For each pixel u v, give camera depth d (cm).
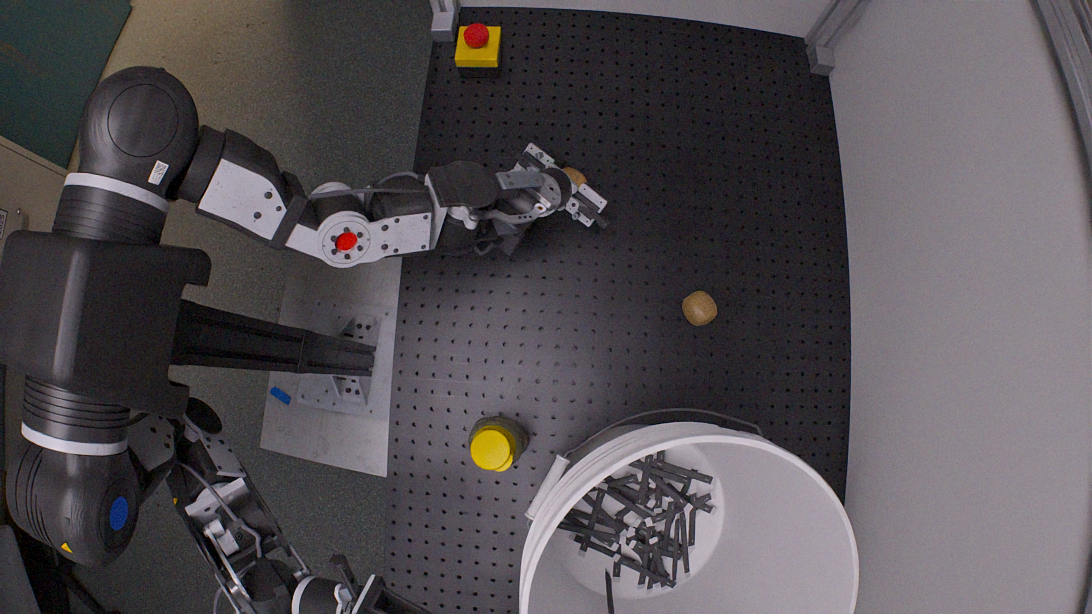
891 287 67.4
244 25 165.8
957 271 52.9
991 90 44.5
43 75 131.3
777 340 78.2
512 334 78.1
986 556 41.9
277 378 101.7
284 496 143.5
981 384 47.6
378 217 50.6
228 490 48.7
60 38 133.7
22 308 26.1
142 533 140.3
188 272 39.1
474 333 78.1
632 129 83.1
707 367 77.6
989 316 47.0
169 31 166.4
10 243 26.7
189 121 35.2
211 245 153.9
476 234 60.9
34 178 106.9
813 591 45.9
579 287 79.1
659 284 79.3
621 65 84.4
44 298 26.2
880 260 70.4
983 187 47.7
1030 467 38.2
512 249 68.1
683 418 76.6
